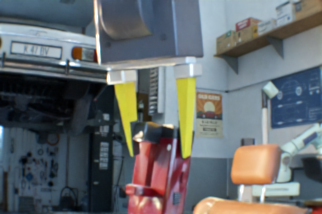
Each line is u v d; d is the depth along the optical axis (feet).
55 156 29.625
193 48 1.081
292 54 13.825
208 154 16.600
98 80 13.409
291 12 12.773
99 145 20.611
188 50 1.050
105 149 20.727
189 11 1.068
